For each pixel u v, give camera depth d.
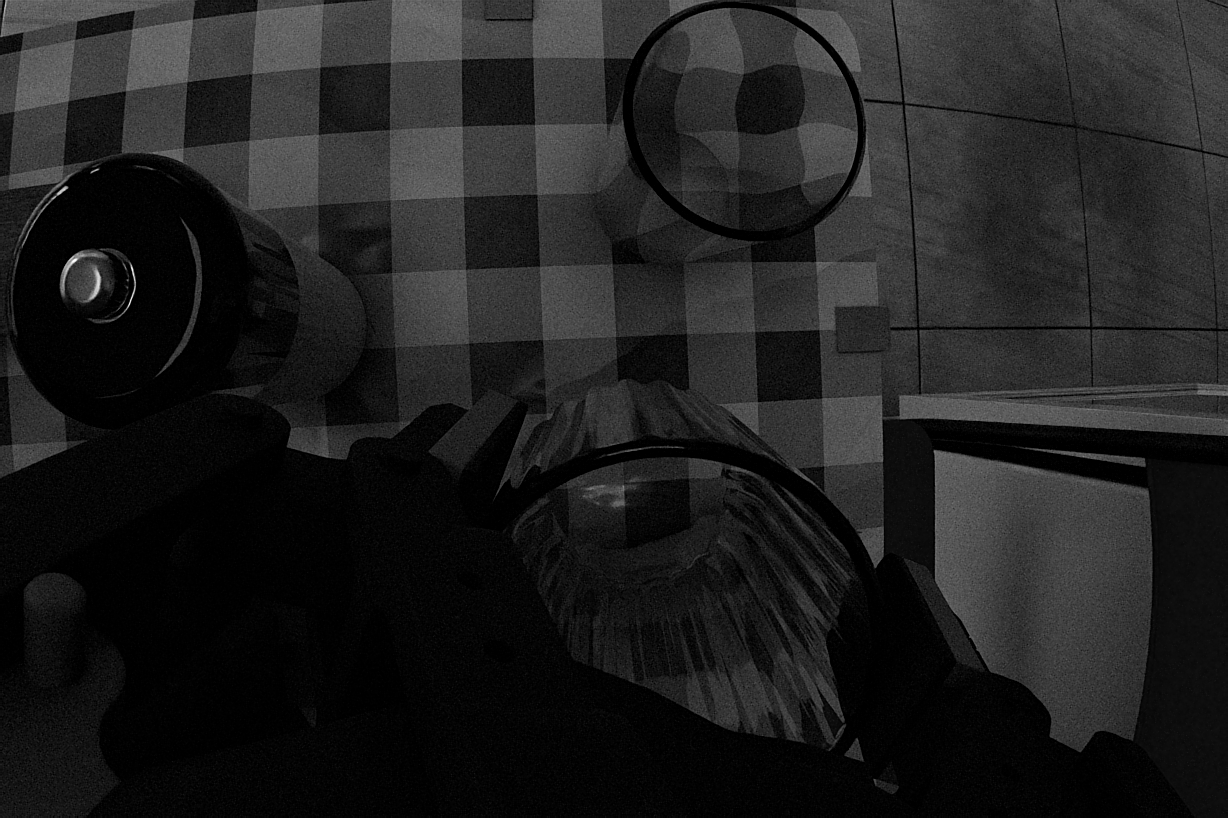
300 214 0.310
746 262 0.344
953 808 0.059
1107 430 0.523
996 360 1.188
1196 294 1.266
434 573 0.064
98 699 0.050
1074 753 0.097
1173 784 0.474
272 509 0.084
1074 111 1.198
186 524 0.070
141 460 0.068
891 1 1.130
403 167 0.316
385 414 0.321
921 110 1.144
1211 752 0.451
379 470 0.088
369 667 0.071
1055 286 1.203
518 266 0.327
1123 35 1.213
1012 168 1.178
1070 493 0.703
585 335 0.333
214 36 0.297
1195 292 1.265
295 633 0.318
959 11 1.149
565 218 0.329
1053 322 1.205
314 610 0.090
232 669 0.232
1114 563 0.640
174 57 0.294
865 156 0.351
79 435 0.297
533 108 0.324
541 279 0.329
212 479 0.072
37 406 0.292
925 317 1.162
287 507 0.084
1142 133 1.227
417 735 0.053
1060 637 0.715
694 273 0.340
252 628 0.251
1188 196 1.254
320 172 0.310
